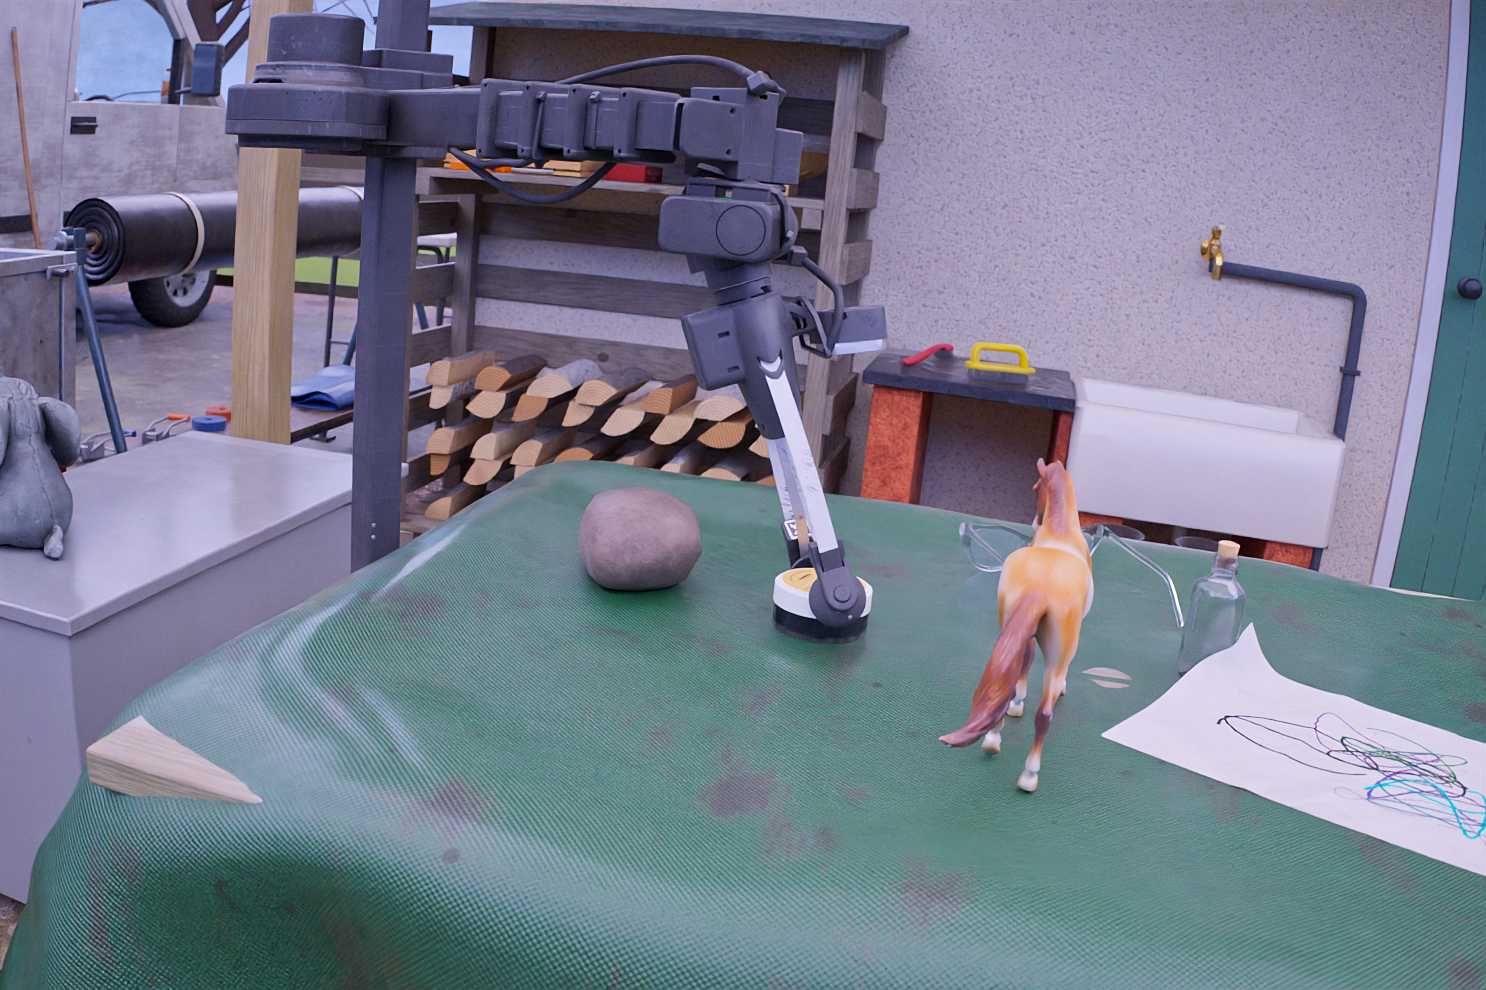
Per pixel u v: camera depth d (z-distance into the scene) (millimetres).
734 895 559
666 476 1280
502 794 615
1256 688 873
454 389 3196
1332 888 601
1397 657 966
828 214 2794
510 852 572
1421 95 2800
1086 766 733
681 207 805
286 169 2323
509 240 3437
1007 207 3120
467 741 671
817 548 864
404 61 1069
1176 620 1015
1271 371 3057
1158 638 968
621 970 541
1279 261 2990
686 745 717
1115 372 3152
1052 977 519
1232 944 532
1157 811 681
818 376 2885
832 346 867
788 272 3285
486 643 832
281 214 2337
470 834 580
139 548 1629
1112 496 2754
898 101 3119
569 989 547
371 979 614
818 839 611
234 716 667
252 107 921
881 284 3238
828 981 526
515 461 3185
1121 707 826
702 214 803
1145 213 3043
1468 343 2919
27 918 677
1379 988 507
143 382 5210
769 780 685
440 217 3293
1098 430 2728
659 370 3413
